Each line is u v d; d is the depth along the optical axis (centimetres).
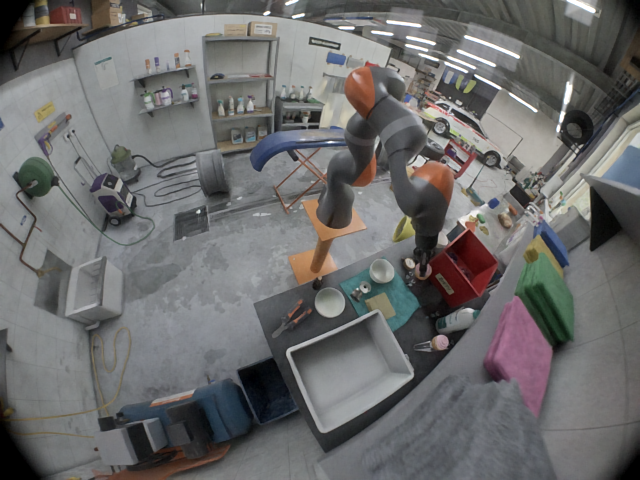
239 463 43.2
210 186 184.4
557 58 96.9
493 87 619.6
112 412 54.6
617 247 20.1
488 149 566.1
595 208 30.2
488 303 31.1
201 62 159.8
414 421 15.4
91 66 68.5
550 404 13.7
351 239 214.2
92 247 119.0
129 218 162.1
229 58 174.9
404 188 43.2
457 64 688.3
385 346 61.2
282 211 218.5
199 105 206.0
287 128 316.4
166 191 199.4
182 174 223.8
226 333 128.5
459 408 14.3
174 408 47.1
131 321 106.3
